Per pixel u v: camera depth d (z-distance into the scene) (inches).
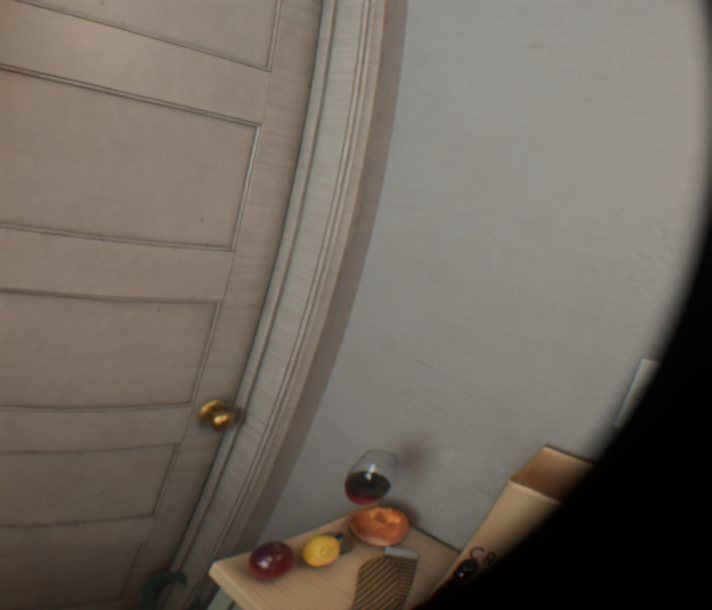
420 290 33.83
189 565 37.18
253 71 39.40
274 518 37.61
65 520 34.70
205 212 38.56
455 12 35.95
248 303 40.13
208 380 39.00
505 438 22.52
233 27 39.03
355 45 38.40
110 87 34.91
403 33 40.55
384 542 22.91
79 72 34.04
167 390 37.96
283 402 36.58
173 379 38.13
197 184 38.20
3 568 32.32
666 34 18.69
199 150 38.17
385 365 34.39
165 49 36.41
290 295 38.80
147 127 36.47
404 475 28.38
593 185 22.92
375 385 34.52
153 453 37.76
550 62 27.49
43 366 33.89
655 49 19.52
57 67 33.46
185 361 38.48
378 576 19.38
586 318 20.72
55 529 33.93
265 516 37.77
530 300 25.14
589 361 19.31
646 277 17.48
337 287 37.62
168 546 38.65
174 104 36.91
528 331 24.46
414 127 38.15
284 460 37.82
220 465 38.81
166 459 38.31
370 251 39.37
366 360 36.24
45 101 33.61
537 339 23.59
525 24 29.75
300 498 36.17
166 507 38.19
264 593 19.43
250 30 39.66
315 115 40.50
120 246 35.53
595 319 20.07
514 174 28.93
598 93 23.59
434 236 34.06
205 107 37.80
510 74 30.58
